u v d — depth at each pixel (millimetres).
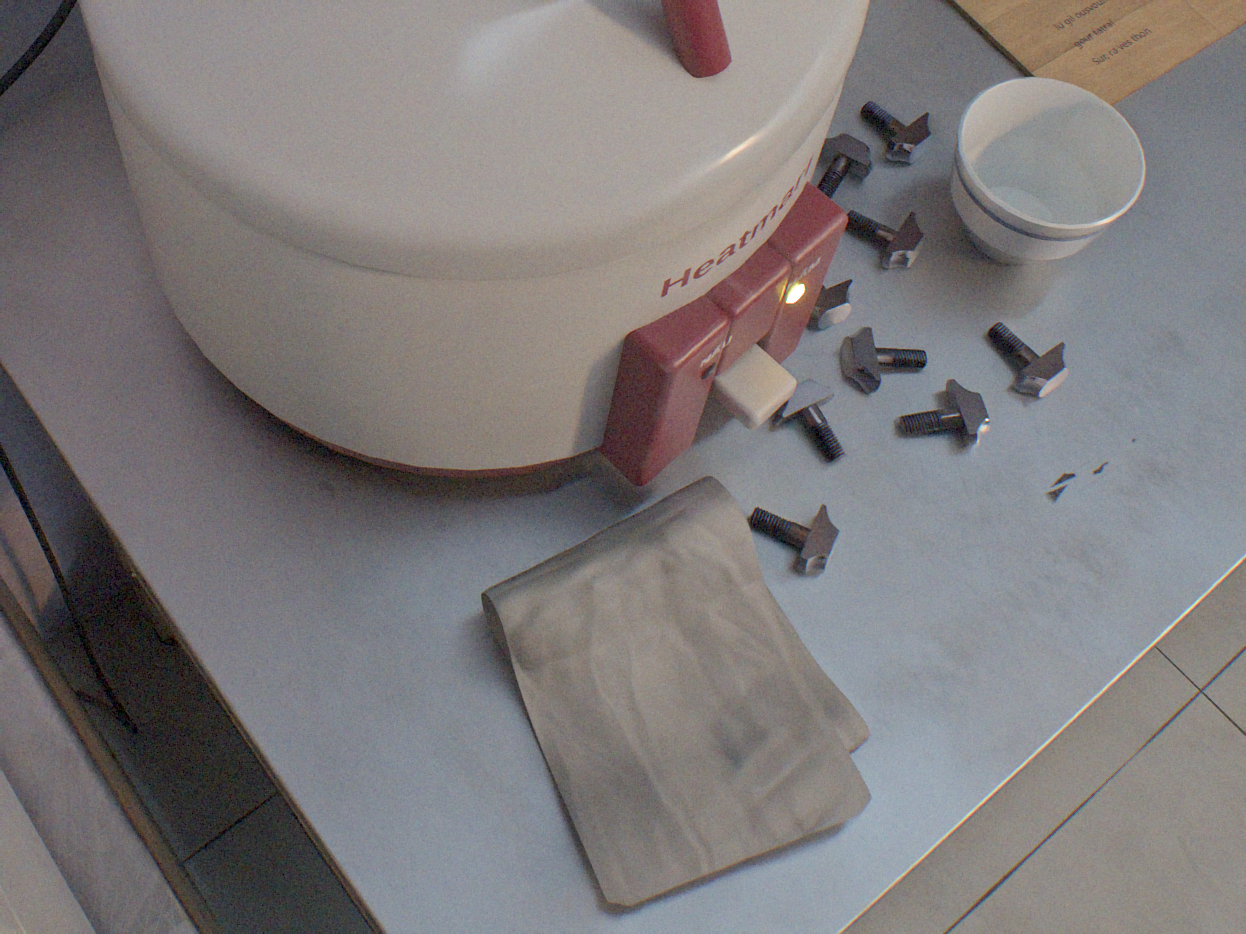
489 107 486
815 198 563
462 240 479
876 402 655
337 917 1303
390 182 484
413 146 486
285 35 505
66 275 722
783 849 559
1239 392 644
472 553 632
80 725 682
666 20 487
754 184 501
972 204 655
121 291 715
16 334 706
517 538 634
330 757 590
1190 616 1387
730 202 499
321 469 658
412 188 482
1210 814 1290
